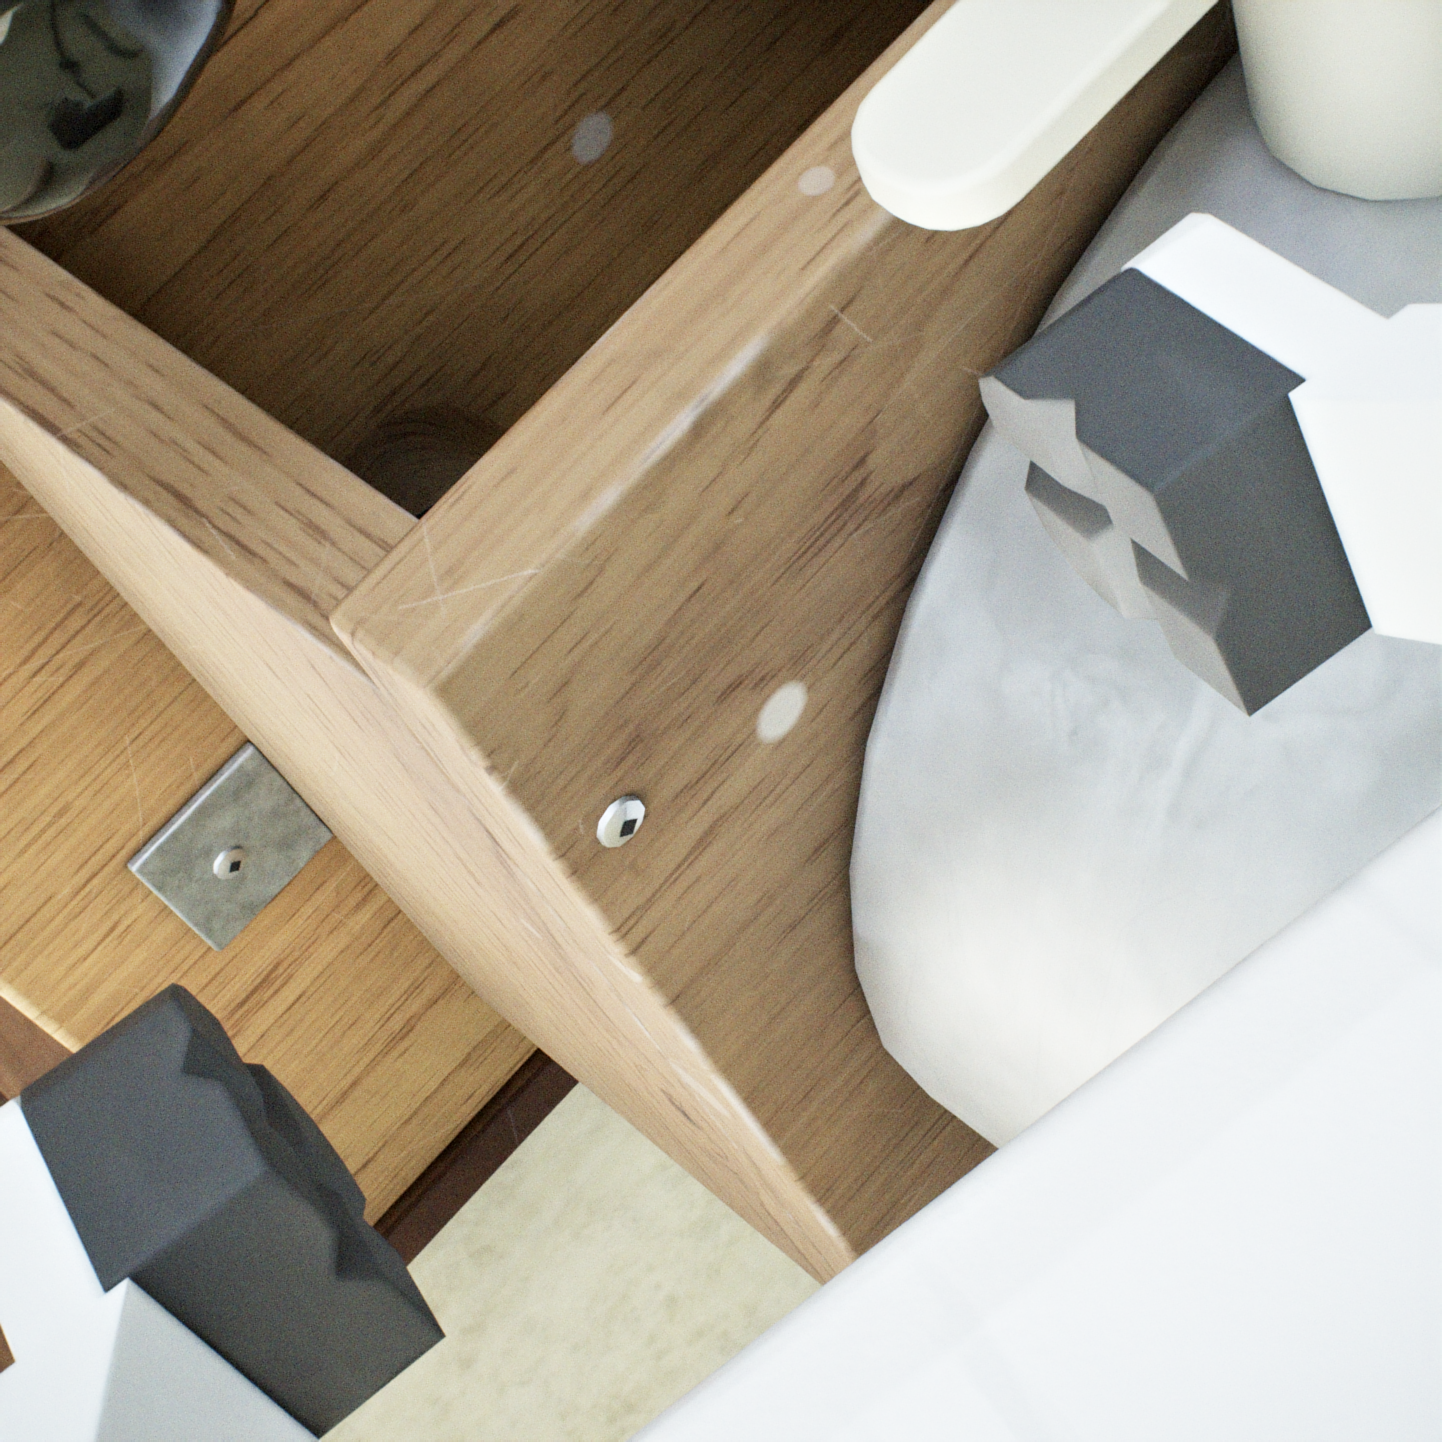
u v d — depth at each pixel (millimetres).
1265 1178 90
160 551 387
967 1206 95
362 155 474
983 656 364
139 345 382
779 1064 423
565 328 537
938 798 376
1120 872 356
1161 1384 87
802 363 330
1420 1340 84
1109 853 357
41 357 386
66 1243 124
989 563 362
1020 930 374
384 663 316
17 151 258
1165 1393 87
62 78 254
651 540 327
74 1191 126
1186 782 345
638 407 323
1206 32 356
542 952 446
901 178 277
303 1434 132
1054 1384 88
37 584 472
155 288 456
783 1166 444
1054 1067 385
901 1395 91
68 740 497
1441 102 323
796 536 349
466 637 313
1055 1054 382
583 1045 533
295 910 572
